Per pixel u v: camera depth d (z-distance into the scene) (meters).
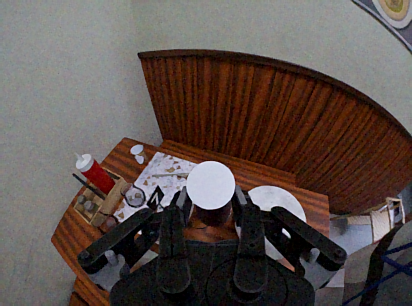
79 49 0.349
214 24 0.467
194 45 0.568
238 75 0.607
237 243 0.065
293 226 0.069
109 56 0.508
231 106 0.750
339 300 0.085
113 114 0.669
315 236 0.058
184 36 0.544
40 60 0.203
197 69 0.657
